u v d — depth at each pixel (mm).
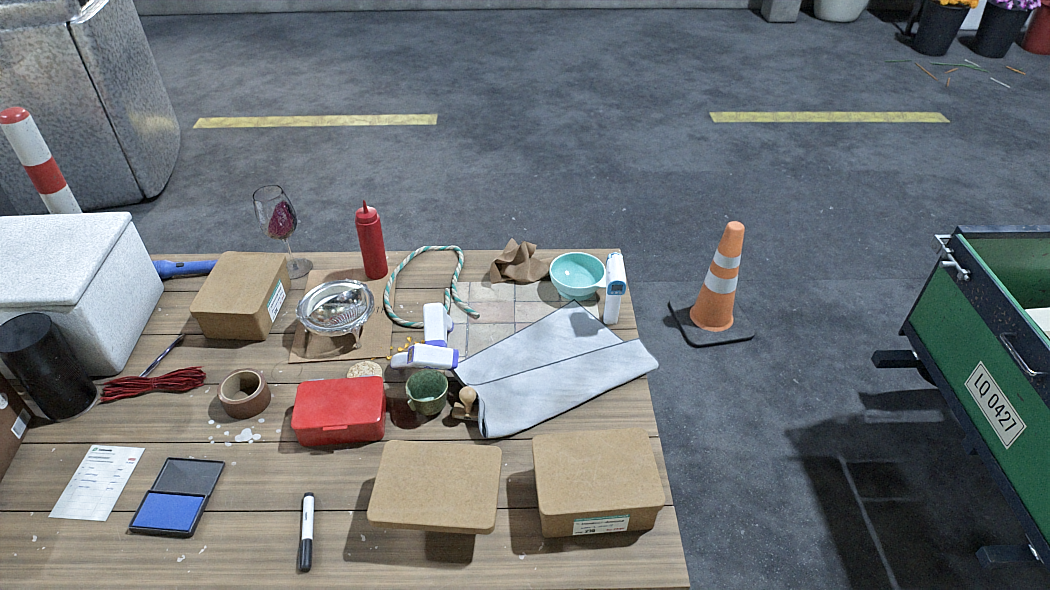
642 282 2719
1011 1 4183
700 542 1879
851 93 4030
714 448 2117
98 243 1305
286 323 1446
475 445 1103
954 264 1647
